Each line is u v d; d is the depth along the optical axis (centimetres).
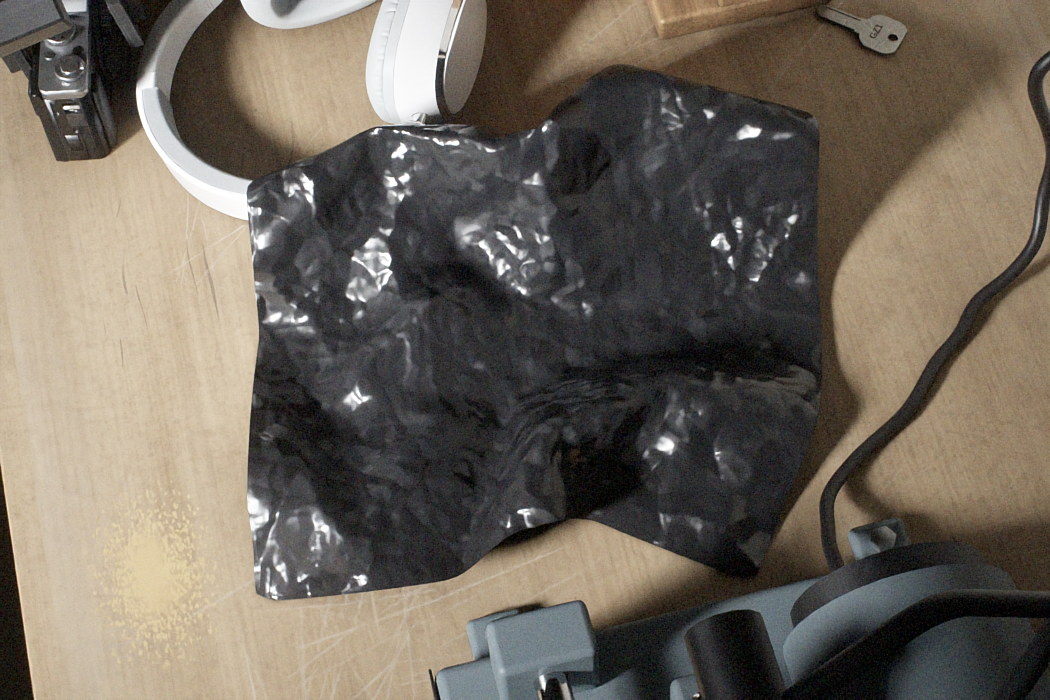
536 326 117.2
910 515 111.6
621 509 111.7
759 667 75.2
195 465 114.3
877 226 120.1
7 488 114.0
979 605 76.7
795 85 124.9
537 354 116.5
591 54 126.4
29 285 120.0
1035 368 115.5
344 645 109.1
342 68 126.5
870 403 114.8
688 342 116.6
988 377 115.3
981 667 92.5
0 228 121.9
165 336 118.2
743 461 111.4
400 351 114.9
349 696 107.8
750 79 125.2
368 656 108.8
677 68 125.7
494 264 117.4
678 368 112.0
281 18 125.6
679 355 116.0
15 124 125.3
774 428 111.6
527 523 106.8
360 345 115.8
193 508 113.1
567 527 111.9
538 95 125.1
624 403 109.9
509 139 112.5
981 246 119.2
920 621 75.3
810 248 117.5
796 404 112.5
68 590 111.1
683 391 111.1
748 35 126.7
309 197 114.9
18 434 115.5
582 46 126.7
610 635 105.5
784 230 117.0
